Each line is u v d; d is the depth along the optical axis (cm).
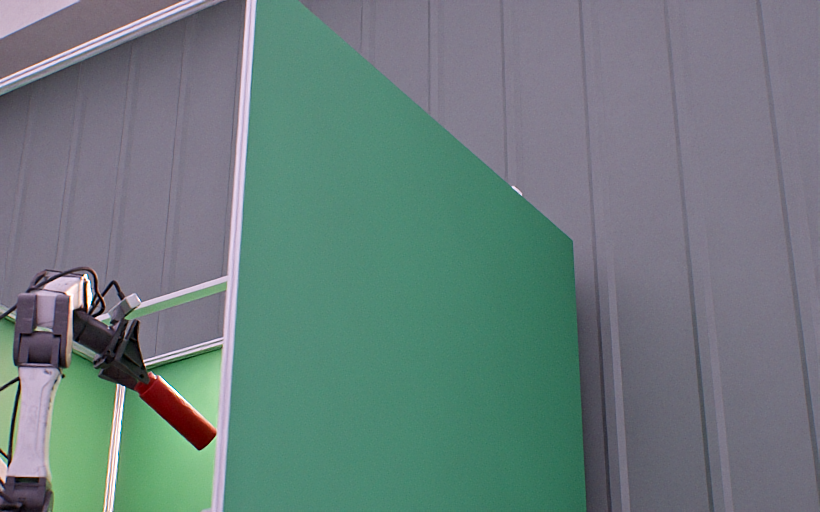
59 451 379.6
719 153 343.0
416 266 278.2
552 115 375.8
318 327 245.4
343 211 261.2
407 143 287.4
